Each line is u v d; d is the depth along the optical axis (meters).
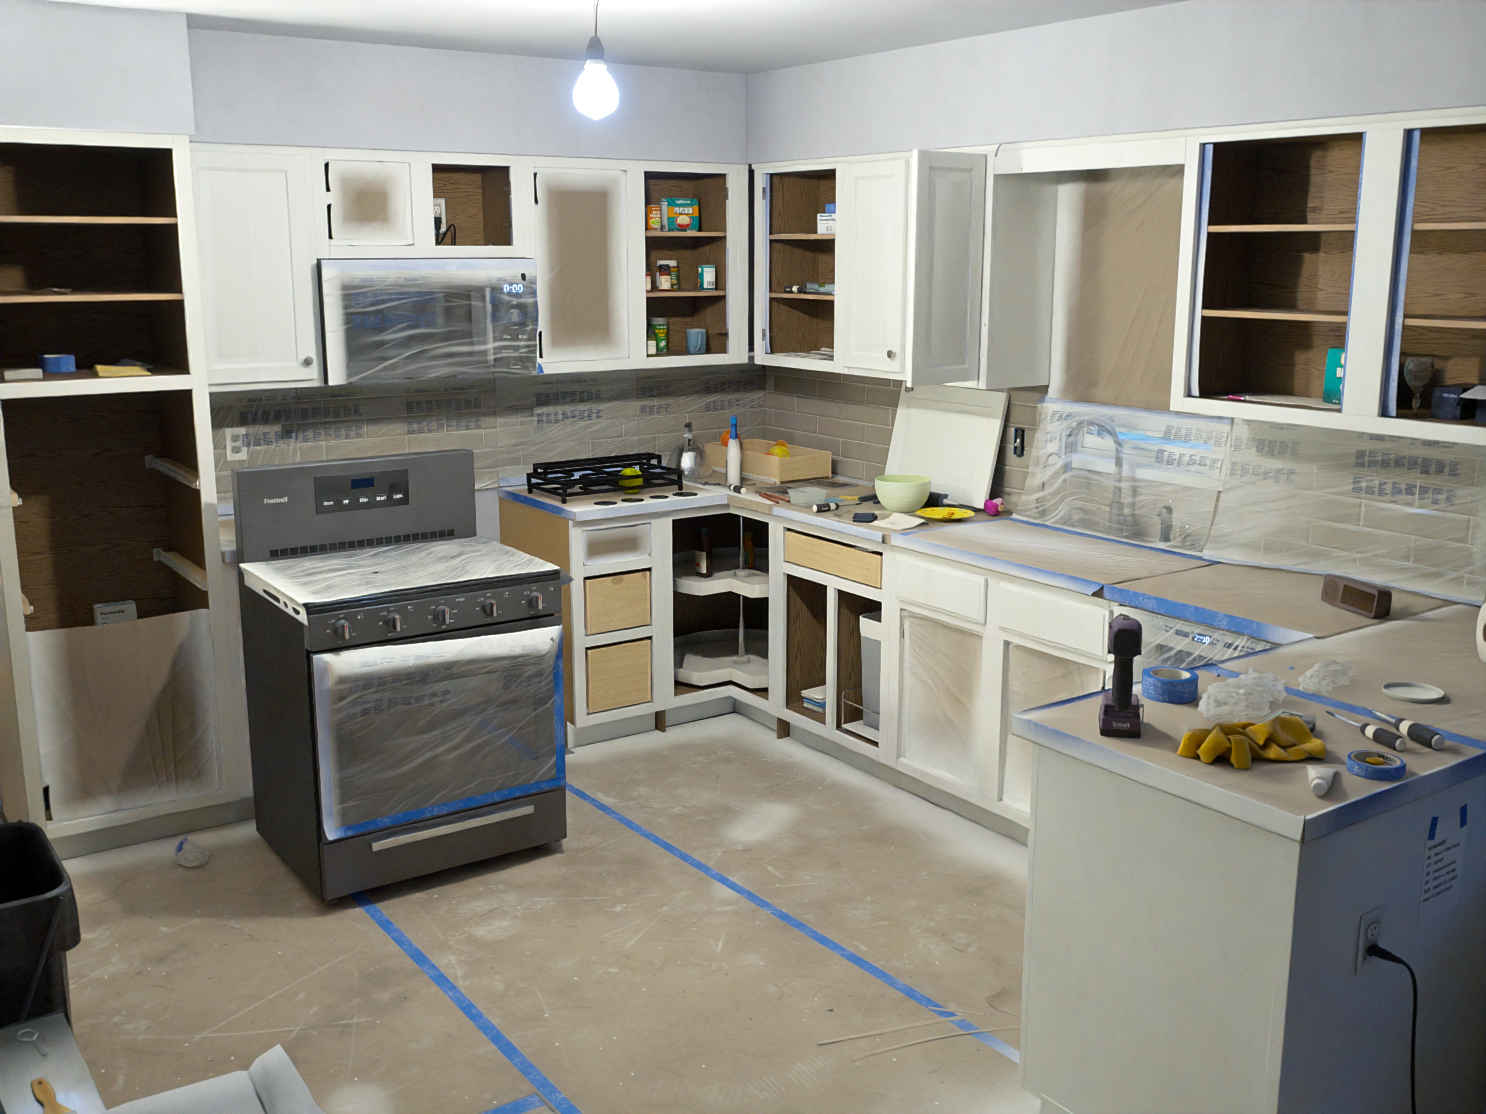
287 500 4.357
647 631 5.427
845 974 3.722
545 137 5.144
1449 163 3.710
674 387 6.019
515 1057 3.339
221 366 4.645
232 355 4.657
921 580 4.646
